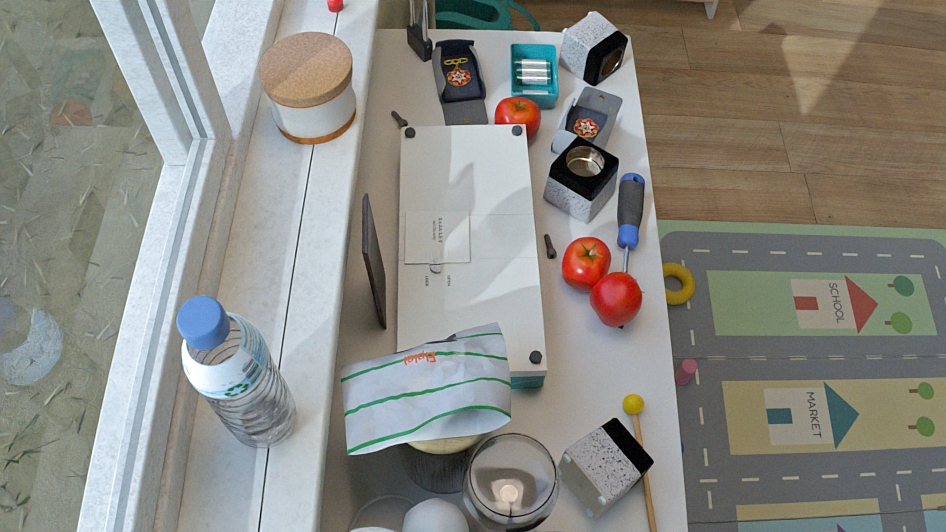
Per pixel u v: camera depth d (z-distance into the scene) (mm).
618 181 1023
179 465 640
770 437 1610
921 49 2266
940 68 2225
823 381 1676
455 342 731
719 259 1839
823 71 2193
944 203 1950
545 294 936
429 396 693
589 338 906
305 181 817
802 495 1542
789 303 1778
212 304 506
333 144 843
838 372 1687
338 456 831
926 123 2100
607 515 800
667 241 1864
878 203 1945
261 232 784
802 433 1613
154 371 621
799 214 1923
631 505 805
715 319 1756
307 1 965
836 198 1951
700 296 1787
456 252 899
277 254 771
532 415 858
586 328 913
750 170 1993
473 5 2061
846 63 2215
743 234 1877
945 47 2278
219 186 763
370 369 722
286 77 786
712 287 1800
